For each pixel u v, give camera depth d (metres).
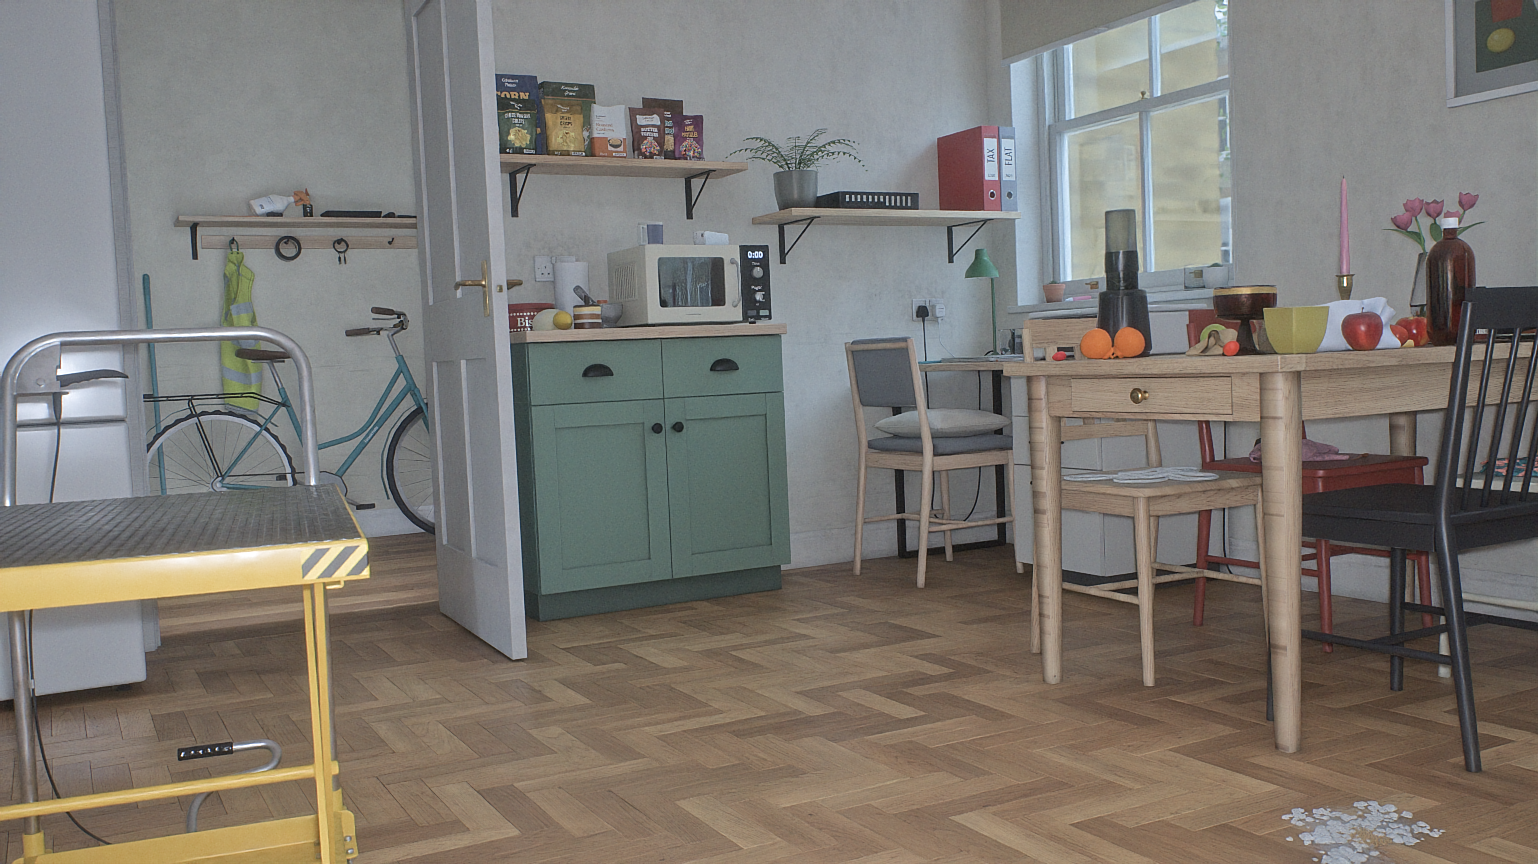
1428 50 3.689
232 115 6.219
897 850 2.130
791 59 4.962
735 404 4.418
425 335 4.325
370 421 6.155
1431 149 3.701
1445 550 2.398
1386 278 3.851
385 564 5.605
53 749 2.946
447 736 2.912
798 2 4.968
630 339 4.305
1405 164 3.774
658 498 4.298
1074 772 2.481
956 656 3.464
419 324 6.657
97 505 1.710
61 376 1.918
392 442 6.191
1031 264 5.334
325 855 1.402
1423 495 2.691
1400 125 3.779
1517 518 2.514
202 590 1.196
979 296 5.403
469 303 3.784
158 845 1.900
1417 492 2.745
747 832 2.240
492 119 3.541
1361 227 3.912
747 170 4.890
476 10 3.514
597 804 2.417
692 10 4.766
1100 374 2.846
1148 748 2.608
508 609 3.620
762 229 4.927
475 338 3.749
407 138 6.601
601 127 4.377
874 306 5.168
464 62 3.714
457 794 2.509
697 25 4.777
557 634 3.974
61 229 3.298
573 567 4.177
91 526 1.455
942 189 5.263
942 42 5.279
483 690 3.316
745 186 4.888
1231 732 2.690
